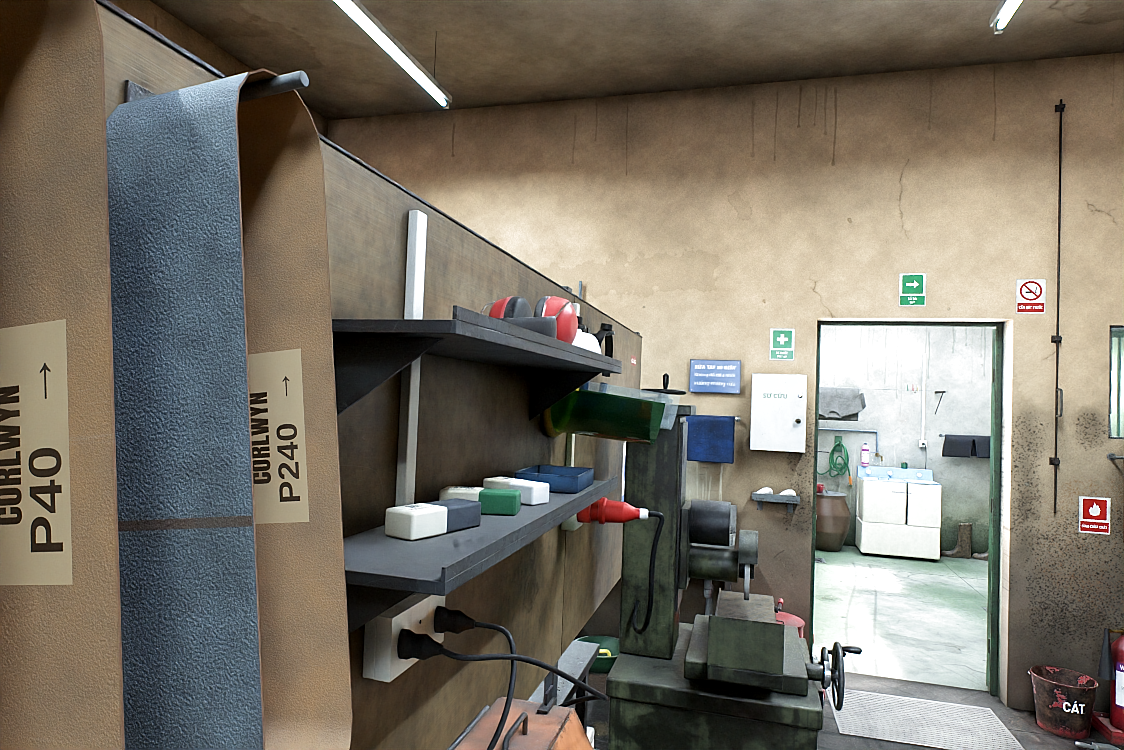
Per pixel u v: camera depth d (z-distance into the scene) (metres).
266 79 0.440
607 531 2.089
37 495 0.313
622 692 1.722
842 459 7.791
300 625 0.467
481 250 1.064
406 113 4.760
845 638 4.618
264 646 0.474
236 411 0.388
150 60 0.477
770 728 1.632
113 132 0.425
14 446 0.318
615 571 2.237
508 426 1.206
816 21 3.431
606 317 1.986
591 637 4.151
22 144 0.326
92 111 0.315
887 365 7.703
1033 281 3.679
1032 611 3.618
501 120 4.568
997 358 3.844
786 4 3.295
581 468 1.260
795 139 4.047
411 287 0.831
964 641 4.650
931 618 5.138
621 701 1.731
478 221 4.583
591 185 4.378
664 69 3.987
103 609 0.300
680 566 1.867
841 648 1.703
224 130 0.400
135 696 0.399
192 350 0.399
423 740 0.918
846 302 3.933
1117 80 3.613
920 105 3.869
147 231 0.412
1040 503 3.629
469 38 3.723
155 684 0.395
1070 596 3.574
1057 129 3.679
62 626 0.305
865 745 3.159
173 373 0.402
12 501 0.317
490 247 1.100
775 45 3.674
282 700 0.468
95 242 0.310
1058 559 3.596
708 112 4.194
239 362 0.389
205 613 0.388
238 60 4.073
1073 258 3.634
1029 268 3.688
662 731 1.700
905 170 3.876
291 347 0.479
